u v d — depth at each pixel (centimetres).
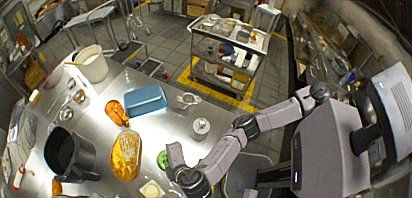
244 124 48.2
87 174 38.1
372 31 84.0
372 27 82.2
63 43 240.3
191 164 57.5
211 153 40.5
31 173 32.9
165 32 256.2
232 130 48.1
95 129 61.1
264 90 189.6
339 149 22.2
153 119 68.2
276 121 46.1
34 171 35.8
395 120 7.1
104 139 58.9
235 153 41.9
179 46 231.0
